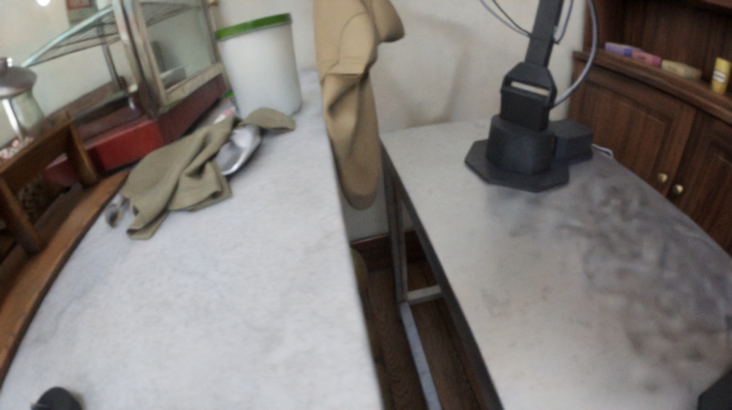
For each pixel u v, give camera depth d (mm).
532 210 432
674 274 283
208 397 128
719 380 153
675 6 591
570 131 526
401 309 1039
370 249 1301
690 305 241
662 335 228
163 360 146
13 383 109
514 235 395
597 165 514
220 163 333
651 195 417
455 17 835
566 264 339
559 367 239
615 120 842
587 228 383
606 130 898
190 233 248
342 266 199
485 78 973
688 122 549
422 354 889
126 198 301
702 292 247
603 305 281
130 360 144
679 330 223
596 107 917
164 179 294
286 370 142
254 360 147
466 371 946
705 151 513
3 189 180
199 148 319
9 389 104
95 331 161
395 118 1005
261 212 261
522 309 301
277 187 293
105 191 336
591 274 318
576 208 421
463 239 403
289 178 304
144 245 241
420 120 1026
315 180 294
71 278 210
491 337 282
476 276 349
